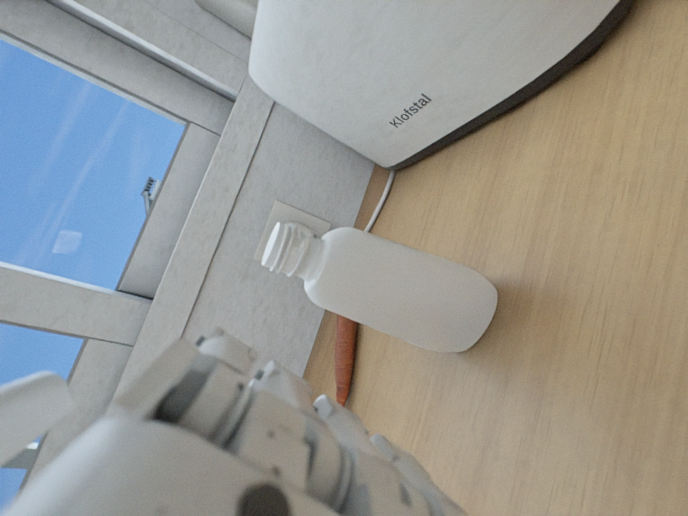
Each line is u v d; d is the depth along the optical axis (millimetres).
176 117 396
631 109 152
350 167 445
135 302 349
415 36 190
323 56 227
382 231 352
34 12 335
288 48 232
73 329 327
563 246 158
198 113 404
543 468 132
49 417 55
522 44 179
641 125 145
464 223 232
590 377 128
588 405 126
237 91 375
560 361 141
